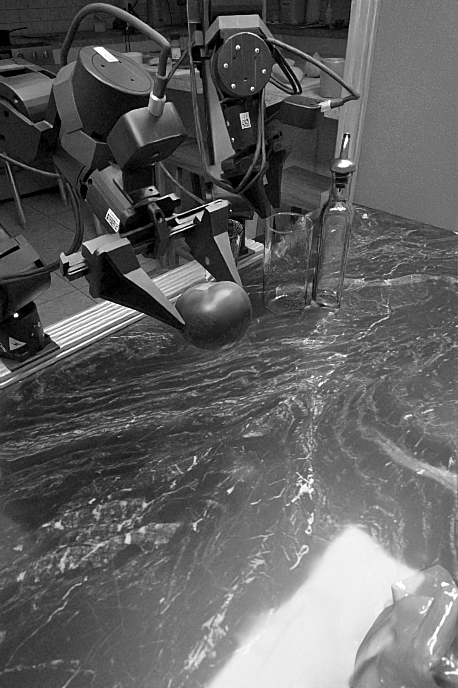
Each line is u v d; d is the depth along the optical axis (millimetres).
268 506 482
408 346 689
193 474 515
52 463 529
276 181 694
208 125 787
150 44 3500
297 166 1858
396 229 1012
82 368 660
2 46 2866
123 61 396
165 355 680
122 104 377
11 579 426
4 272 552
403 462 523
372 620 395
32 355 639
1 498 494
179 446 546
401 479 506
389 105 978
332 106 581
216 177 773
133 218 392
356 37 935
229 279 422
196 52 795
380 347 688
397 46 919
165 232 407
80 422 578
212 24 566
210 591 415
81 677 365
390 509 477
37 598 413
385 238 978
